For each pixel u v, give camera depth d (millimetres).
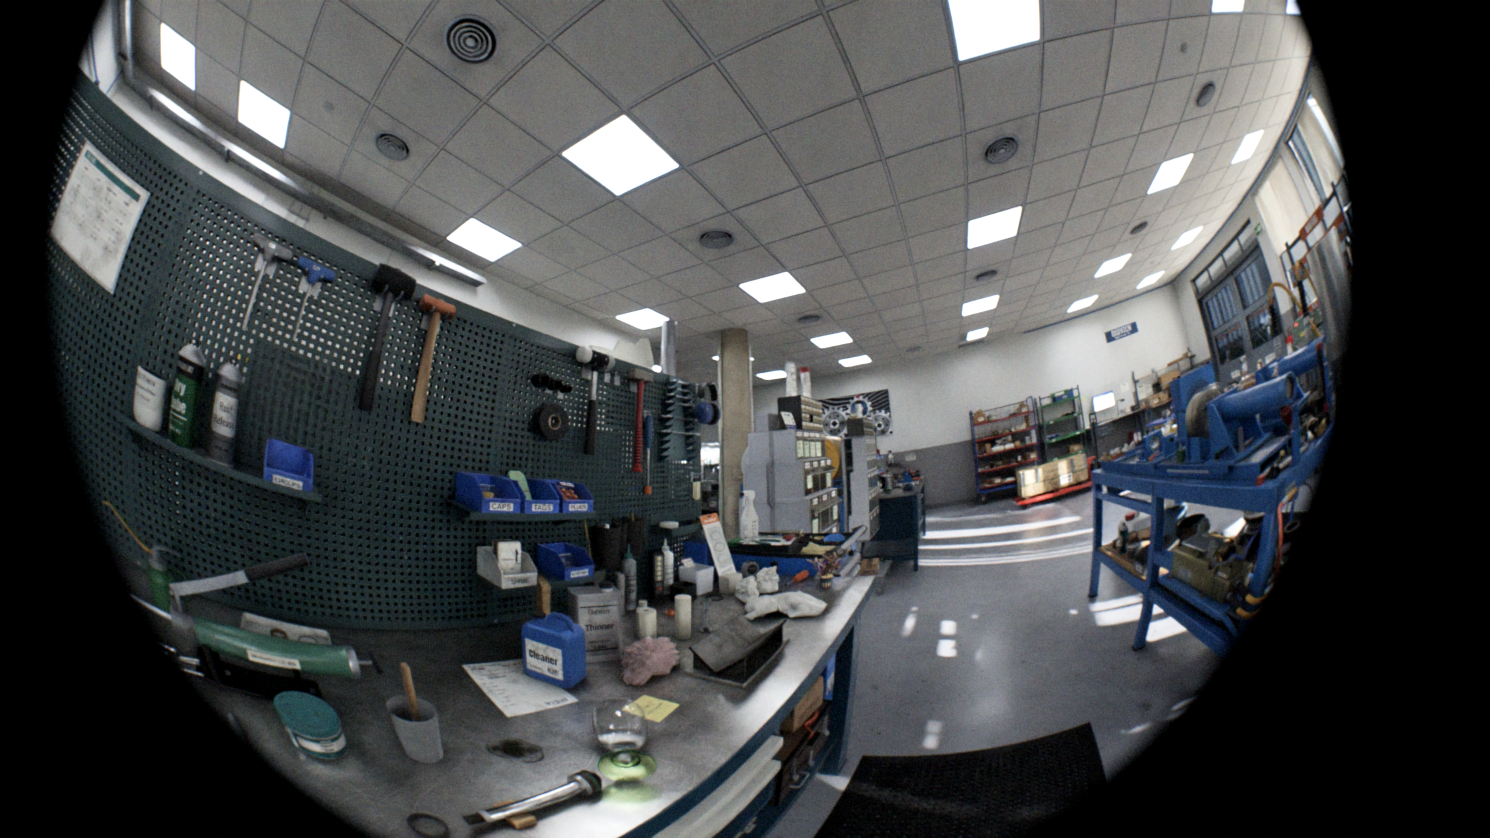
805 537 1665
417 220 3028
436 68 1716
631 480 1255
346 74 1576
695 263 3794
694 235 3348
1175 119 1420
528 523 882
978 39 1515
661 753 282
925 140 2249
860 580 1088
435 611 574
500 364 977
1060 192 2541
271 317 486
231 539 241
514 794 130
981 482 5735
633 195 2852
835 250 3556
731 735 332
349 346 637
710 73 1912
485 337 959
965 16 1416
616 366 1359
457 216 3011
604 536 1009
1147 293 4665
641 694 462
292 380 500
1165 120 1482
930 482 6332
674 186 2766
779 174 2640
